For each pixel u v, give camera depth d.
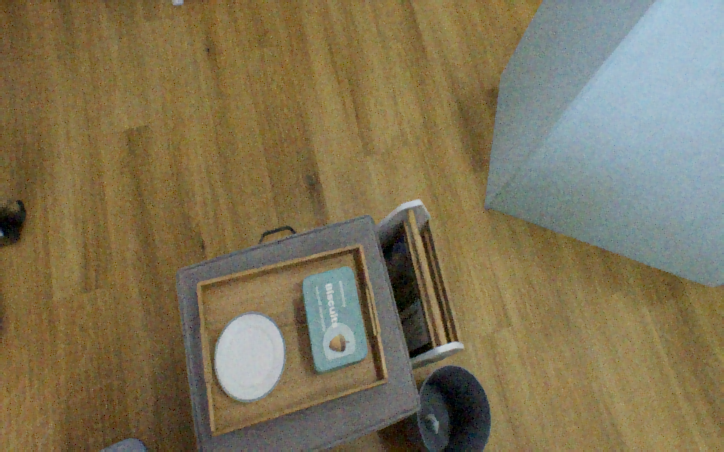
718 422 1.652
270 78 1.789
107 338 1.461
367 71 1.856
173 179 1.629
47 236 1.520
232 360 1.070
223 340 1.072
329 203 1.682
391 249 1.504
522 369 1.610
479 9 2.017
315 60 1.838
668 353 1.698
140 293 1.511
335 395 1.055
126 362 1.449
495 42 1.980
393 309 1.173
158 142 1.659
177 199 1.611
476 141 1.835
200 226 1.596
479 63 1.939
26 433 1.364
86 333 1.457
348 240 1.202
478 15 2.007
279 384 1.074
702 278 1.758
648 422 1.618
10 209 1.438
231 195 1.641
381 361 1.080
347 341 1.051
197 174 1.645
